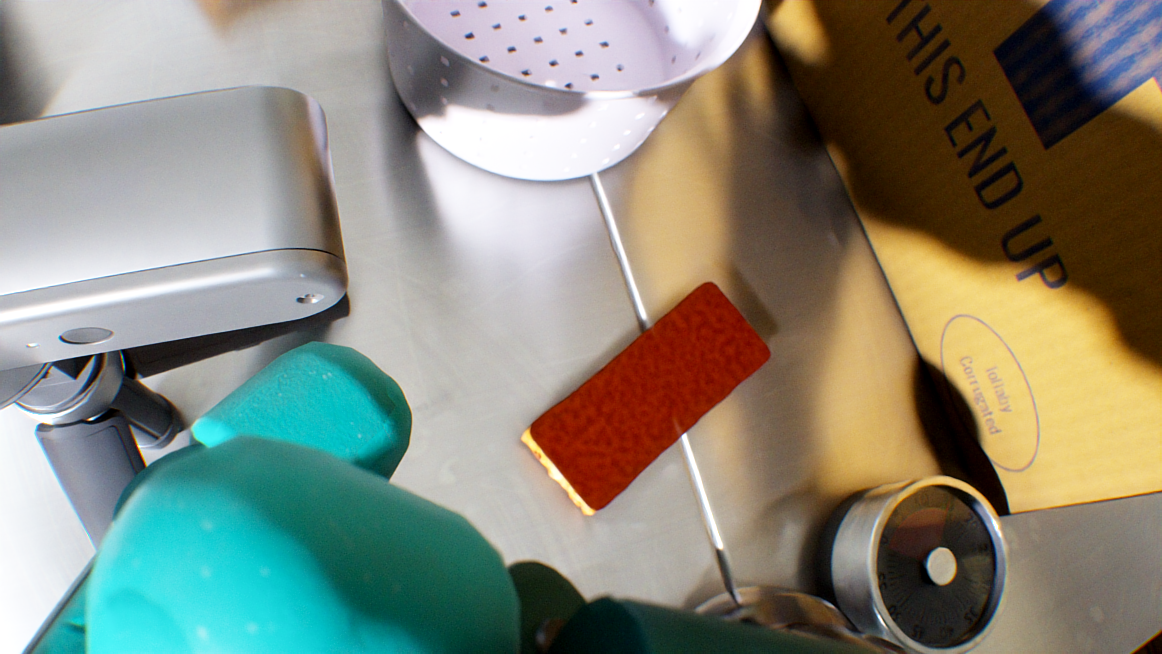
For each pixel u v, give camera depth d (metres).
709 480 0.306
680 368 0.299
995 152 0.273
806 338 0.336
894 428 0.334
